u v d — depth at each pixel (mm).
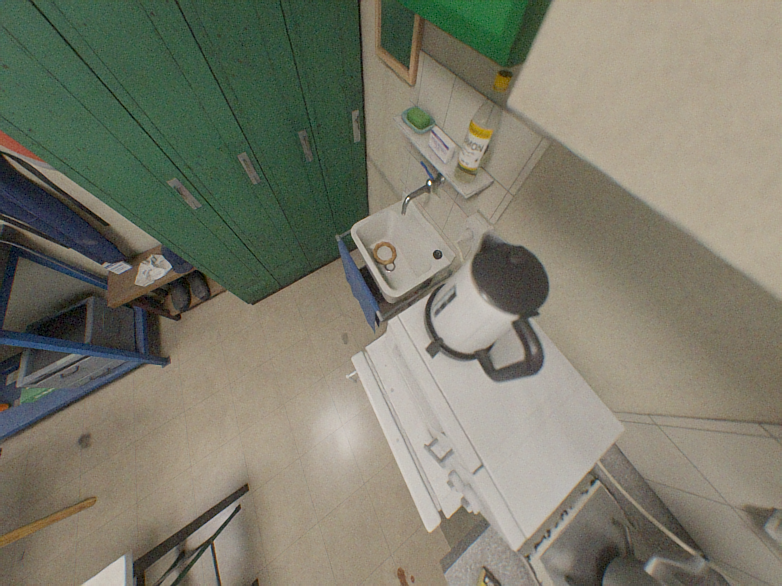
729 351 334
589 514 466
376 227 1068
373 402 670
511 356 467
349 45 817
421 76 646
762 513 372
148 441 1350
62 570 1119
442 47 553
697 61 124
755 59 110
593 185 398
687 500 470
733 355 332
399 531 1165
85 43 532
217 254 1173
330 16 731
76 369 1181
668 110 139
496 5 310
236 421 1390
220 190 945
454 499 568
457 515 606
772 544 377
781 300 278
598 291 463
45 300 1313
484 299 295
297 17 692
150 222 890
